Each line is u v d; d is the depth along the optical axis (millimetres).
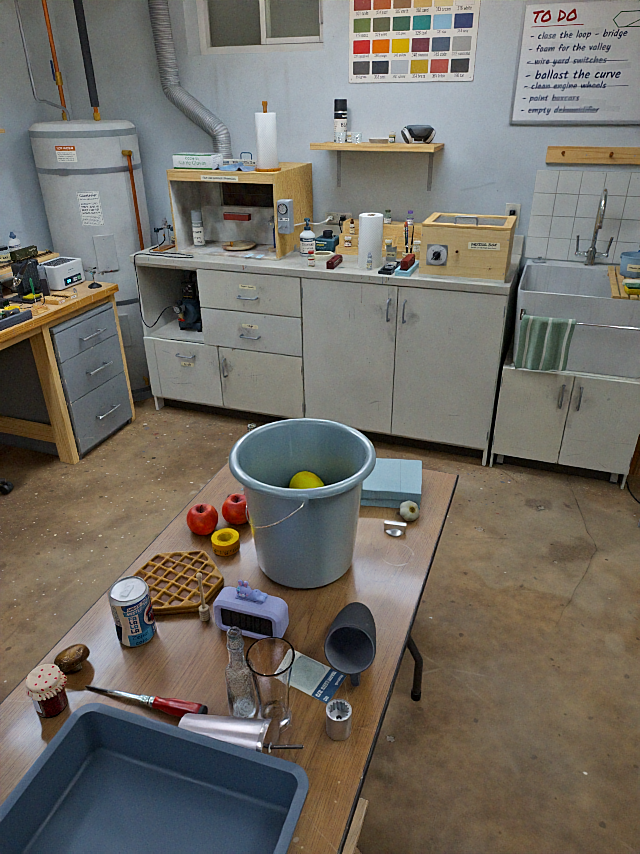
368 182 3203
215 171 2933
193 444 3265
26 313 2641
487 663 2000
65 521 2690
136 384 3727
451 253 2656
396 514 1478
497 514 2698
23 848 825
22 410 3113
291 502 1123
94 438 3182
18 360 2960
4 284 3081
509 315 2961
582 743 1753
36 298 2875
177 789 897
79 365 2992
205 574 1279
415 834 1544
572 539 2543
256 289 3018
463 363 2825
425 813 1588
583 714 1833
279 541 1188
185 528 1440
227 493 1564
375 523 1448
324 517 1152
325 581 1250
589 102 2713
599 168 2822
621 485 2849
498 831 1548
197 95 3302
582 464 2849
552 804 1604
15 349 2933
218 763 880
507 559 2440
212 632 1162
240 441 1250
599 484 2892
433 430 3037
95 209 3221
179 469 3050
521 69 2743
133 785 903
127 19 3247
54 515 2729
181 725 933
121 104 3473
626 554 2458
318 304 2940
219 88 3246
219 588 1265
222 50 3278
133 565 1330
